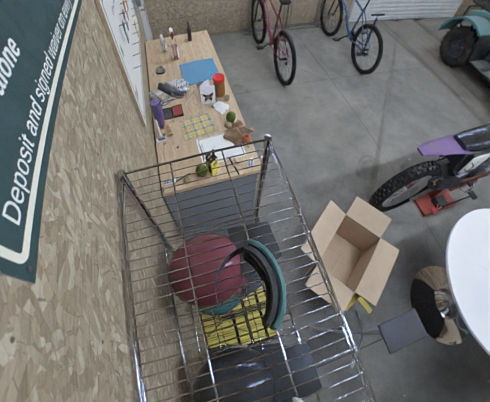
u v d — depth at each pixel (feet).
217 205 5.677
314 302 6.611
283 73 11.282
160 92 5.853
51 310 0.947
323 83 10.996
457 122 10.075
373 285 5.672
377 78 11.348
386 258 5.982
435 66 12.139
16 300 0.777
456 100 10.818
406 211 7.931
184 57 6.823
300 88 10.775
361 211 6.484
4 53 0.936
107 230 1.775
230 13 12.291
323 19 13.856
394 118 10.035
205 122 5.554
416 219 7.790
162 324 2.589
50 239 1.064
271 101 10.321
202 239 2.772
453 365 5.740
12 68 0.978
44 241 1.016
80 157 1.570
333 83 11.021
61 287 1.058
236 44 12.463
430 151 4.859
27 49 1.114
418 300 6.497
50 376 0.831
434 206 7.910
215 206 5.689
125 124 3.022
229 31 13.114
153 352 2.056
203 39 7.297
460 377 5.598
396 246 7.352
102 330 1.322
